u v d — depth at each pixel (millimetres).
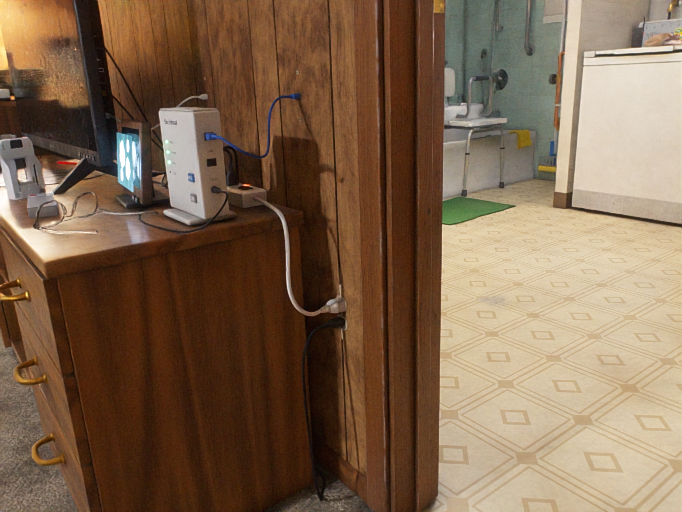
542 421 1400
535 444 1314
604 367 1641
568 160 3461
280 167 1151
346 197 995
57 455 1149
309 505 1150
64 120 1419
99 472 913
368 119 894
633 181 3170
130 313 888
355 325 1055
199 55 1338
